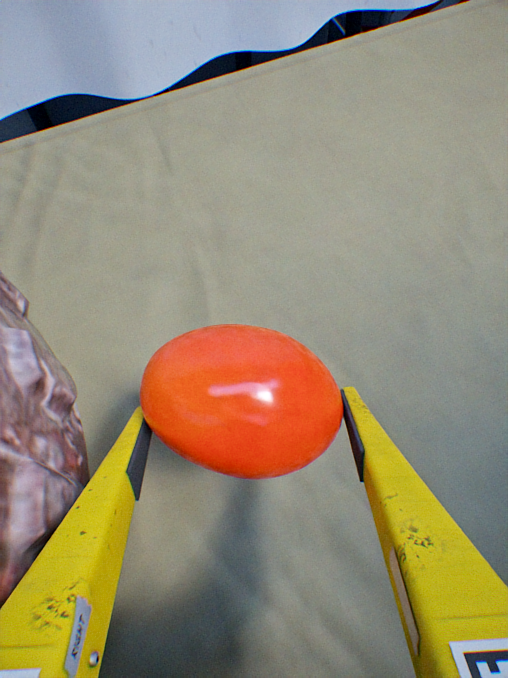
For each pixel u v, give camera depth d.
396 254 0.300
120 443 0.147
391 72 0.378
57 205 0.334
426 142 0.342
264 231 0.314
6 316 0.168
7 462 0.127
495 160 0.330
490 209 0.311
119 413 0.263
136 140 0.359
